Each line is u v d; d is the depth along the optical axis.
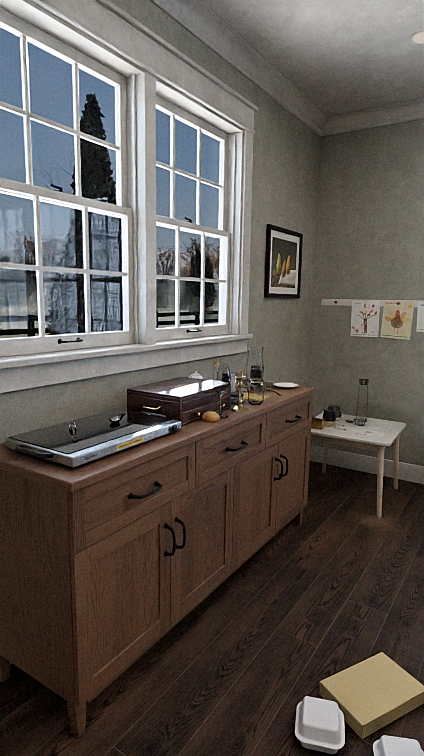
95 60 1.982
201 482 1.916
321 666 1.824
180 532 1.828
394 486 3.549
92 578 1.467
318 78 3.013
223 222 2.904
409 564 2.542
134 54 2.006
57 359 1.805
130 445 1.611
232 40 2.535
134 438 1.625
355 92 3.207
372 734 1.542
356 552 2.654
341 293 3.831
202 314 2.772
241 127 2.773
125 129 2.159
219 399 2.163
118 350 2.071
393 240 3.568
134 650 1.666
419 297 3.521
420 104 3.315
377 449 3.067
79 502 1.380
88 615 1.458
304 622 2.072
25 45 1.724
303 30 2.478
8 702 1.640
